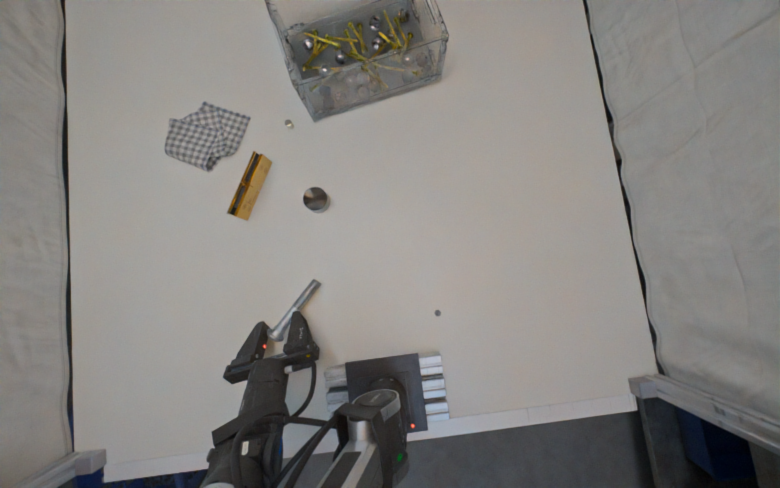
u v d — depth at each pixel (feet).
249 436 1.262
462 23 2.050
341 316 1.858
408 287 1.875
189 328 1.851
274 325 1.852
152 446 1.784
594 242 1.902
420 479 4.472
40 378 1.682
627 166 1.893
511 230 1.910
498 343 1.841
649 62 1.640
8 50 1.737
